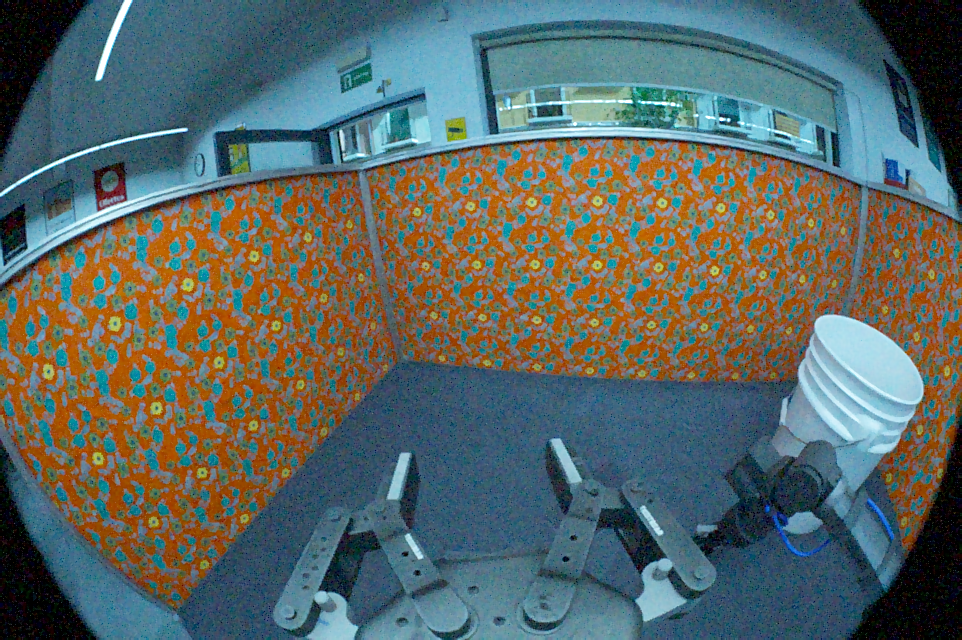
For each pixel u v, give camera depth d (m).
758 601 0.175
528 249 0.777
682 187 0.572
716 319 0.666
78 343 0.170
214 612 0.224
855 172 0.693
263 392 0.556
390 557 0.073
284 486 0.574
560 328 0.843
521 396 0.841
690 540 0.064
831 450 0.136
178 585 0.219
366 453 0.686
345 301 0.818
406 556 0.077
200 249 0.403
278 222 0.577
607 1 0.986
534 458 0.632
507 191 0.728
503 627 0.051
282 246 0.597
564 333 0.845
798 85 0.748
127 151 1.716
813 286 0.495
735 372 0.696
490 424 0.753
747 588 0.213
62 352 0.135
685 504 0.431
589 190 0.660
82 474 0.125
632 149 0.580
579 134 0.592
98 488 0.149
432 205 0.809
